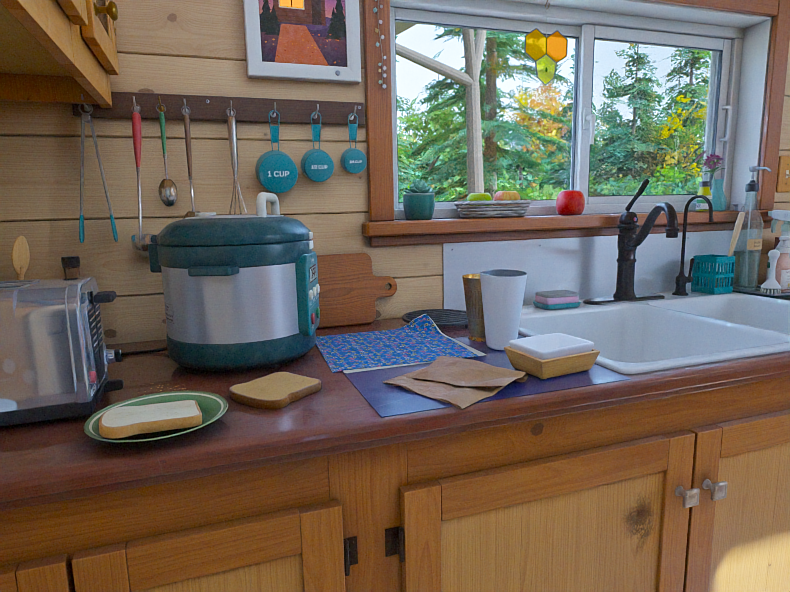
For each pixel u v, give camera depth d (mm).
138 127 1063
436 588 798
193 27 1112
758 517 1027
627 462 886
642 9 1504
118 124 1093
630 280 1446
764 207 1697
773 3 1584
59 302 695
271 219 916
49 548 632
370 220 1283
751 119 1691
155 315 1172
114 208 1114
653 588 961
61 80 1002
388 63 1237
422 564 783
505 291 982
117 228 1122
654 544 945
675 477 927
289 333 933
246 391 787
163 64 1104
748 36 1680
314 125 1190
